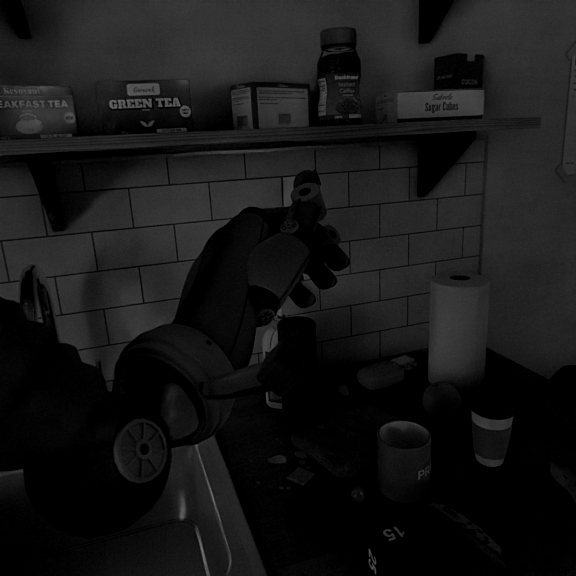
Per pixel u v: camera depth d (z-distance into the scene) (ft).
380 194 3.678
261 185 3.369
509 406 2.591
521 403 3.285
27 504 2.881
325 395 3.514
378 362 3.983
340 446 2.851
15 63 2.778
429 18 3.370
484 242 4.129
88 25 2.850
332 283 1.844
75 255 3.088
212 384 1.102
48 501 0.877
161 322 3.365
